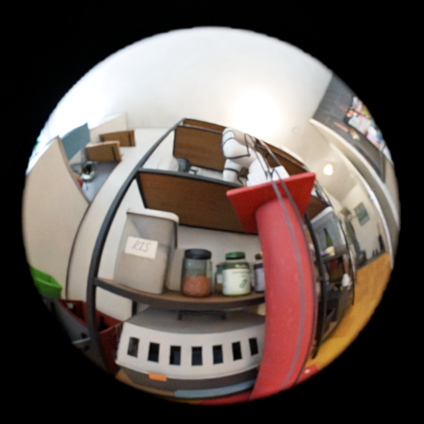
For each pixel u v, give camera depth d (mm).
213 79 806
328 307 298
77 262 355
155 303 176
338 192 2242
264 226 252
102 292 353
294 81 531
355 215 1687
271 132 1442
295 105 907
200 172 956
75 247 391
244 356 142
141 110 1093
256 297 232
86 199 512
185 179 406
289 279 160
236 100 1080
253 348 262
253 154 391
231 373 91
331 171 1744
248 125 1409
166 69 575
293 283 152
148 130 1375
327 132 825
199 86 904
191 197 487
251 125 1402
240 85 859
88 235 474
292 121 1171
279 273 180
